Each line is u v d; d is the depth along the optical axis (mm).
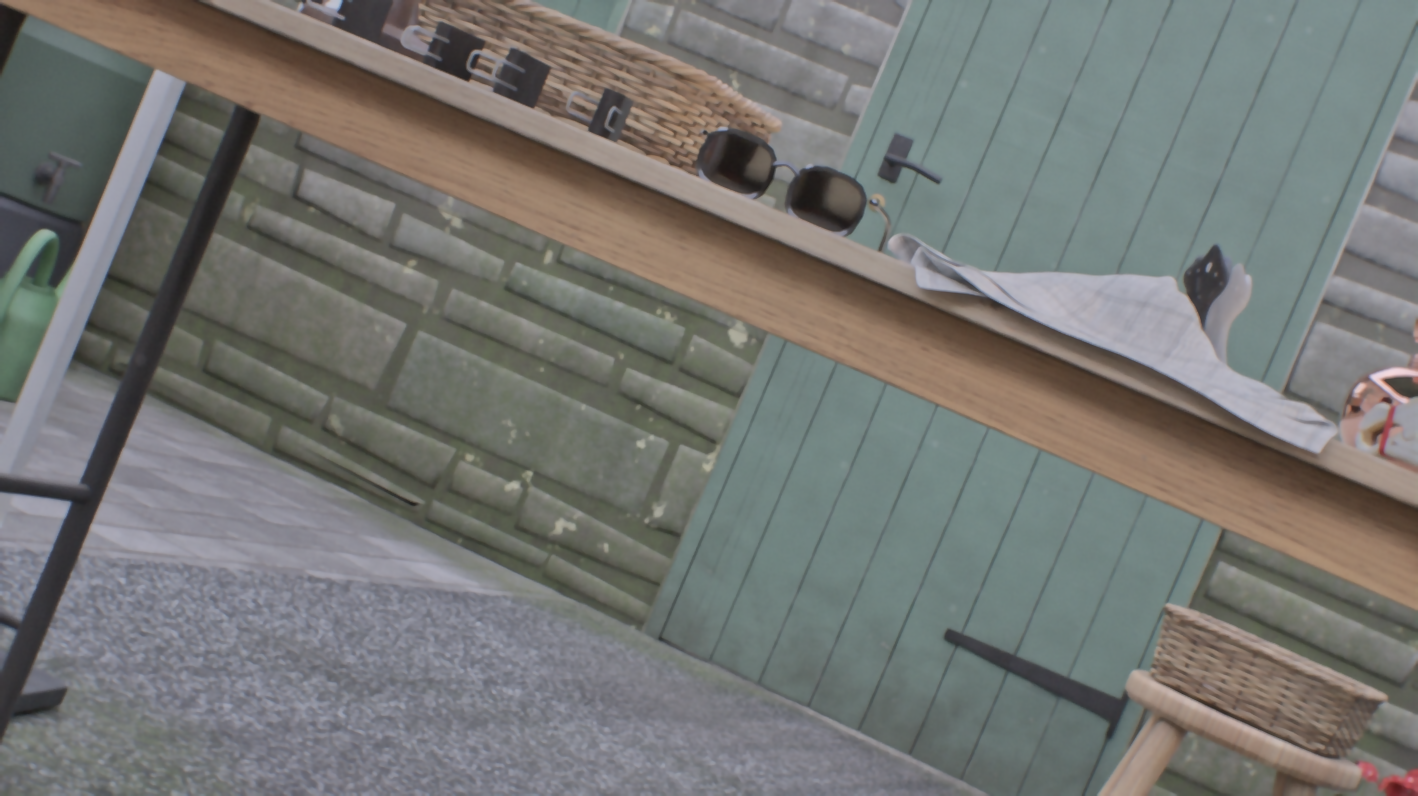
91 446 4861
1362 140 5129
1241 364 5160
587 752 3968
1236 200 5196
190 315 5904
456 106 1900
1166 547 5171
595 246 1896
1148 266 5237
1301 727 3223
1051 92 5332
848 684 5346
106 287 5977
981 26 5391
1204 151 5224
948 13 5413
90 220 6007
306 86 1981
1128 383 1728
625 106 1996
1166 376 1721
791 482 5424
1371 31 5143
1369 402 1872
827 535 5389
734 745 4590
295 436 5785
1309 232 5144
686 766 4198
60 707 2939
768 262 1855
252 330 5845
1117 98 5289
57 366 2826
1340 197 5132
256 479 5346
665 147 2198
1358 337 5103
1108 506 5216
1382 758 5016
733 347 5498
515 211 1919
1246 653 3251
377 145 1958
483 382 5662
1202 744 5115
